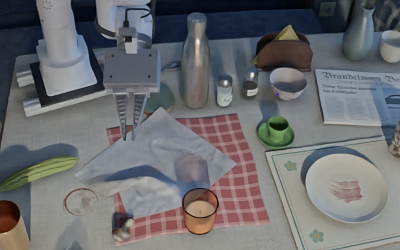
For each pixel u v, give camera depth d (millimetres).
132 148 1173
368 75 1376
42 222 1023
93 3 2042
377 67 1414
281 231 1028
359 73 1381
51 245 986
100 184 1088
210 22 2067
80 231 1013
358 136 1221
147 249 990
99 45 1941
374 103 1297
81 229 1016
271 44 1323
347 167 1135
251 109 1277
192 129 1223
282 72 1322
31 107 1220
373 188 1094
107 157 1152
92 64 1328
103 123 1229
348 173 1126
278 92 1267
